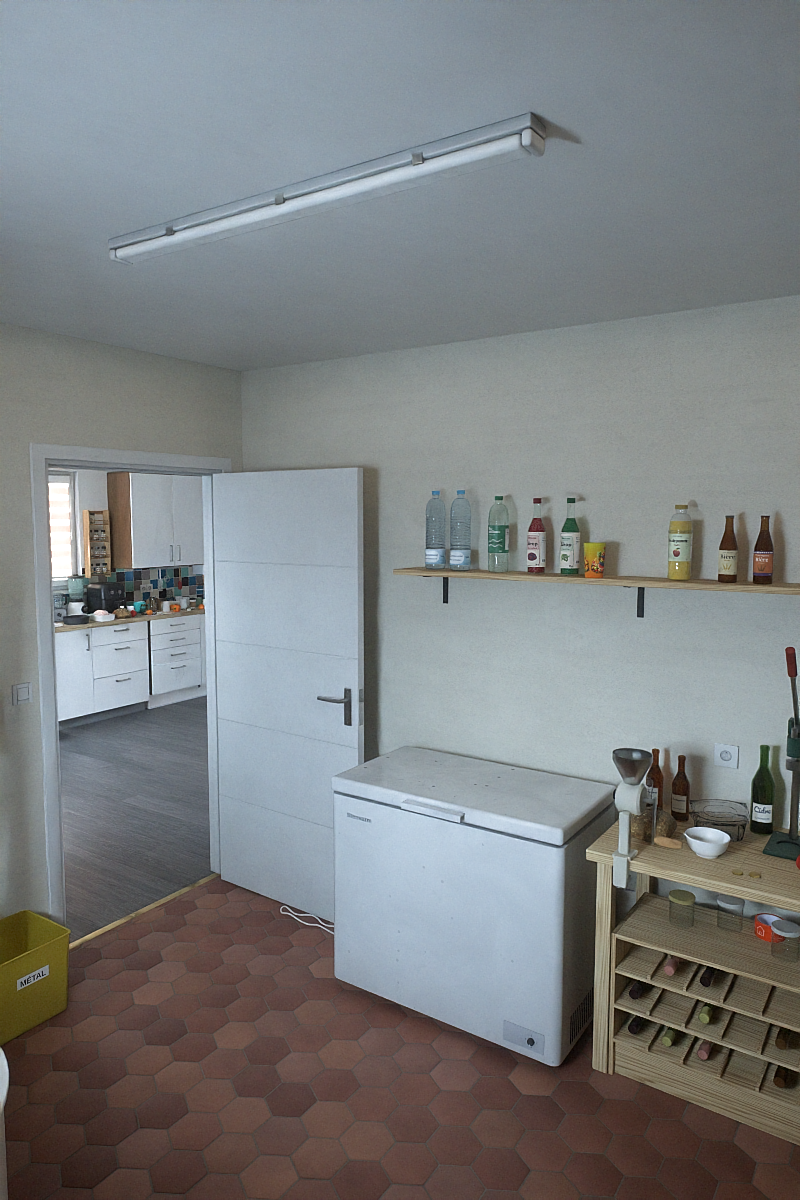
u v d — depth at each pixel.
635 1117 2.487
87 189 1.780
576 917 2.705
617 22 1.175
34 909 3.249
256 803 3.890
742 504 2.764
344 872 3.088
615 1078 2.658
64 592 7.403
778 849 2.559
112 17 1.166
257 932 3.581
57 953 2.966
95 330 3.137
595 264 2.303
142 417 3.549
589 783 3.008
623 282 2.480
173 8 1.144
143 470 3.620
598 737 3.122
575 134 1.519
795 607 2.697
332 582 3.497
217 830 4.130
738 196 1.813
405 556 3.558
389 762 3.260
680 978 2.584
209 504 3.975
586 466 3.063
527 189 1.774
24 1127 2.445
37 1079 2.654
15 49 1.247
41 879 3.267
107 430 3.406
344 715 3.507
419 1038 2.858
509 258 2.250
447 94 1.375
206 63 1.283
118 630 7.242
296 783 3.720
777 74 1.314
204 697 8.186
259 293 2.608
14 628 3.112
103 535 7.718
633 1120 2.475
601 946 2.652
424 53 1.254
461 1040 2.848
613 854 2.522
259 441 3.990
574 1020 2.742
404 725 3.633
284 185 1.755
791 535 2.687
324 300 2.692
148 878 4.111
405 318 2.936
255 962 3.341
